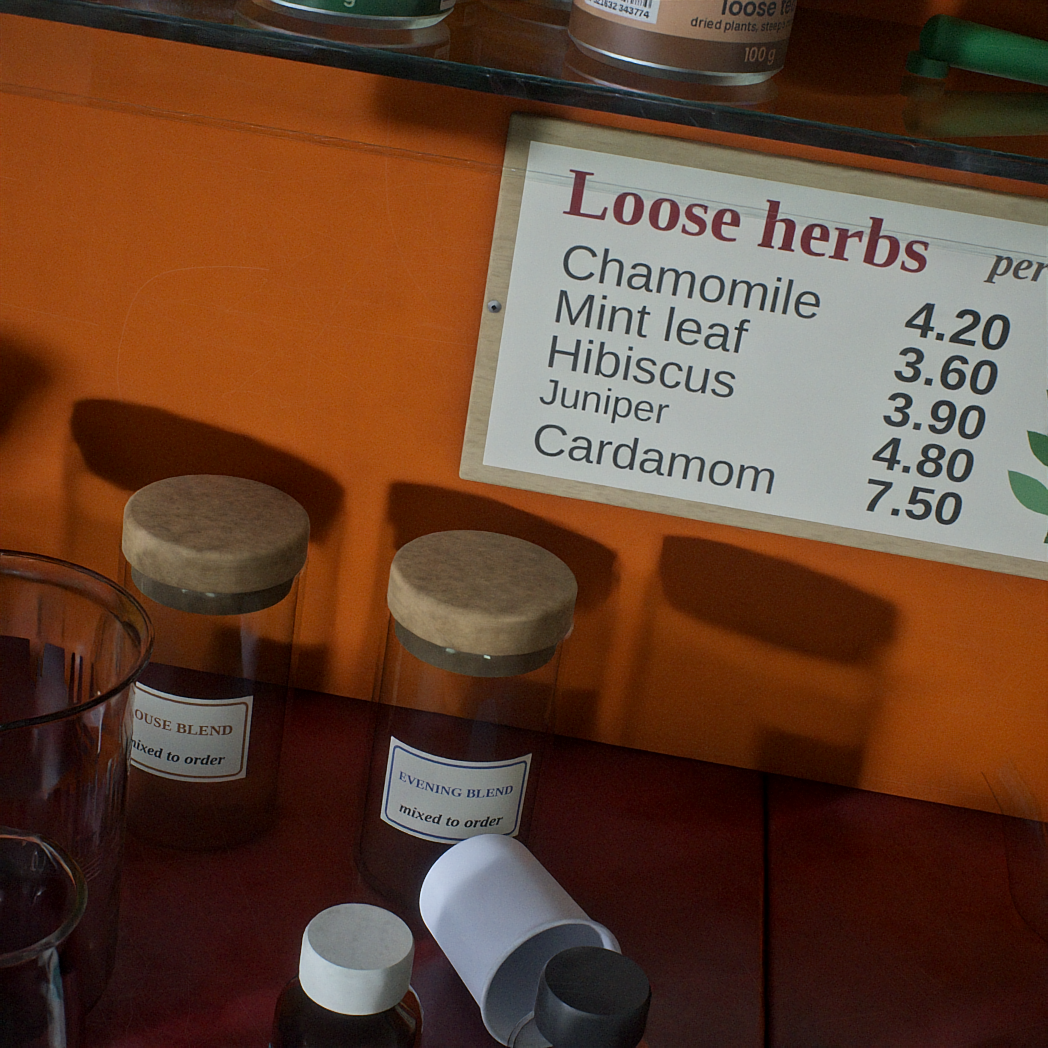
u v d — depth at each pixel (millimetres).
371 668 917
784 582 873
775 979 778
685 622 887
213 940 751
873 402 823
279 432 870
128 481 889
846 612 876
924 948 810
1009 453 826
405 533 884
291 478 879
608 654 899
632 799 881
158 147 820
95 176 829
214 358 858
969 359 810
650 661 898
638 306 817
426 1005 734
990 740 895
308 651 917
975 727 893
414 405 857
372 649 912
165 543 741
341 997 591
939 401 820
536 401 841
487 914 714
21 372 872
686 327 819
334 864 806
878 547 852
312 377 857
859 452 834
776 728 905
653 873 831
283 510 780
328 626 910
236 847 807
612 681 905
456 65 590
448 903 732
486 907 717
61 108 818
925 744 900
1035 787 903
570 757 906
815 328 812
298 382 859
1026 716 888
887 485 839
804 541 863
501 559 767
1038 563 847
